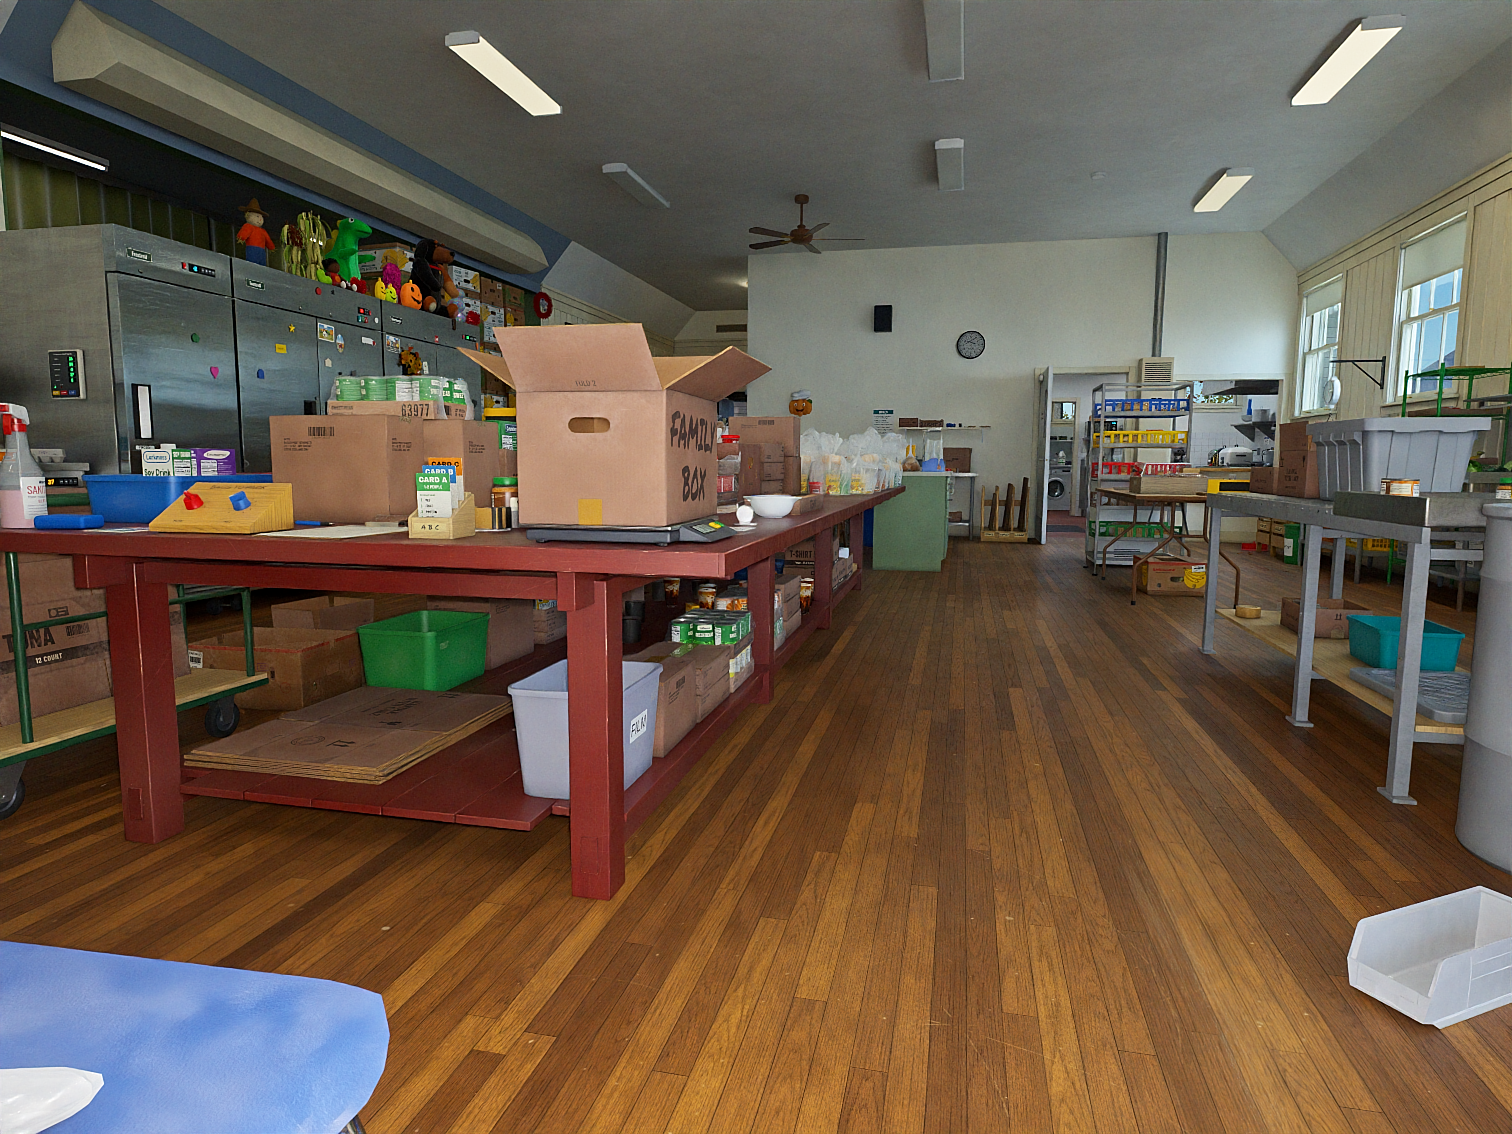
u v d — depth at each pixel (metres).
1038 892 1.964
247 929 1.788
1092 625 5.228
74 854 2.120
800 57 6.055
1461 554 2.421
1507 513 2.047
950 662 4.233
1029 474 11.341
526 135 7.537
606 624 1.844
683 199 9.353
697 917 1.847
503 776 2.208
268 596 6.143
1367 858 2.142
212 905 1.883
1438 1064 1.403
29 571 2.582
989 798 2.514
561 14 5.489
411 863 2.086
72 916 1.833
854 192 9.074
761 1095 1.328
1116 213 9.767
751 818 2.363
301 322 5.764
